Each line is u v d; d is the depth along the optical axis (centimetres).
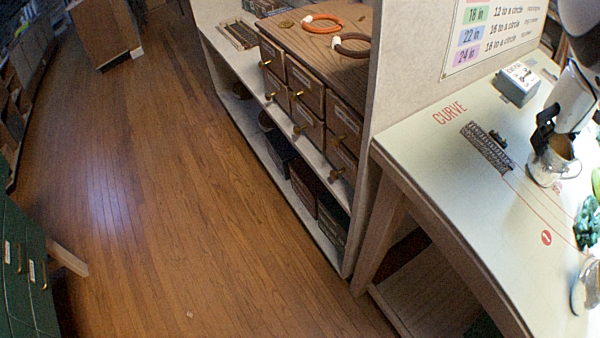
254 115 154.5
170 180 150.1
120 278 119.1
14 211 64.3
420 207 40.4
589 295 19.2
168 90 197.0
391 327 101.6
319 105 62.7
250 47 111.4
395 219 56.3
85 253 126.9
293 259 121.9
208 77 199.8
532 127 43.5
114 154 166.0
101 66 225.4
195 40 238.3
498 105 47.0
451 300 88.3
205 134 166.7
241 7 136.6
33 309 52.6
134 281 118.4
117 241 130.7
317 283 115.2
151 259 124.8
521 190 36.3
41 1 327.4
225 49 112.7
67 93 228.6
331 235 106.7
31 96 227.7
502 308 29.5
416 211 47.4
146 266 122.8
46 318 57.5
